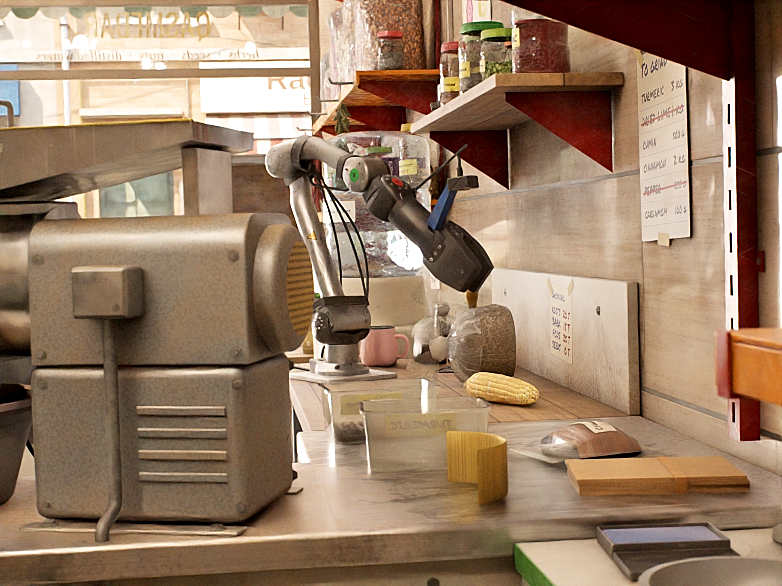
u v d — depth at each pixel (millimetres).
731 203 1537
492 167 2795
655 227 1853
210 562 1228
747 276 1505
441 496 1394
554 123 2035
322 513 1329
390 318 3125
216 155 1341
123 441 1285
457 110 2321
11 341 1340
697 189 1694
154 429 1274
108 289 1232
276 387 1361
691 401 1742
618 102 2018
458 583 1292
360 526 1262
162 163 1370
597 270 2162
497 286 2867
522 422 1911
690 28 1500
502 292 2817
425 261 2390
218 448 1263
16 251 1312
